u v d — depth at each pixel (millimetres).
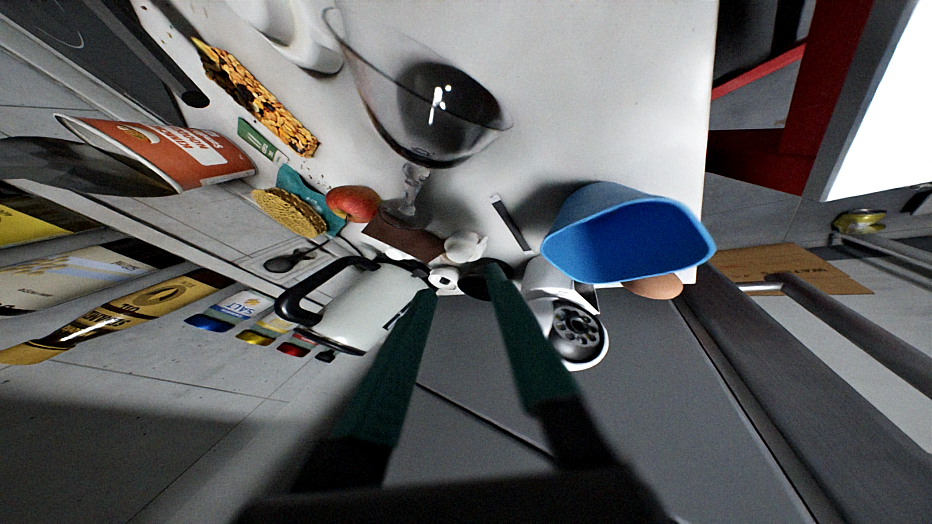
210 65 156
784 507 105
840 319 169
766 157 133
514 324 60
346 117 167
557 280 170
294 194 267
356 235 352
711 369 165
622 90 101
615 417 168
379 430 53
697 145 109
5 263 230
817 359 143
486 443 199
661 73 93
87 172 188
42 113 218
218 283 305
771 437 129
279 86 165
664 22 82
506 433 201
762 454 121
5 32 210
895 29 69
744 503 111
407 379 72
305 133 189
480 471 182
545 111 119
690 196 130
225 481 306
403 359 76
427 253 284
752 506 110
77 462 232
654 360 189
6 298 194
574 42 94
